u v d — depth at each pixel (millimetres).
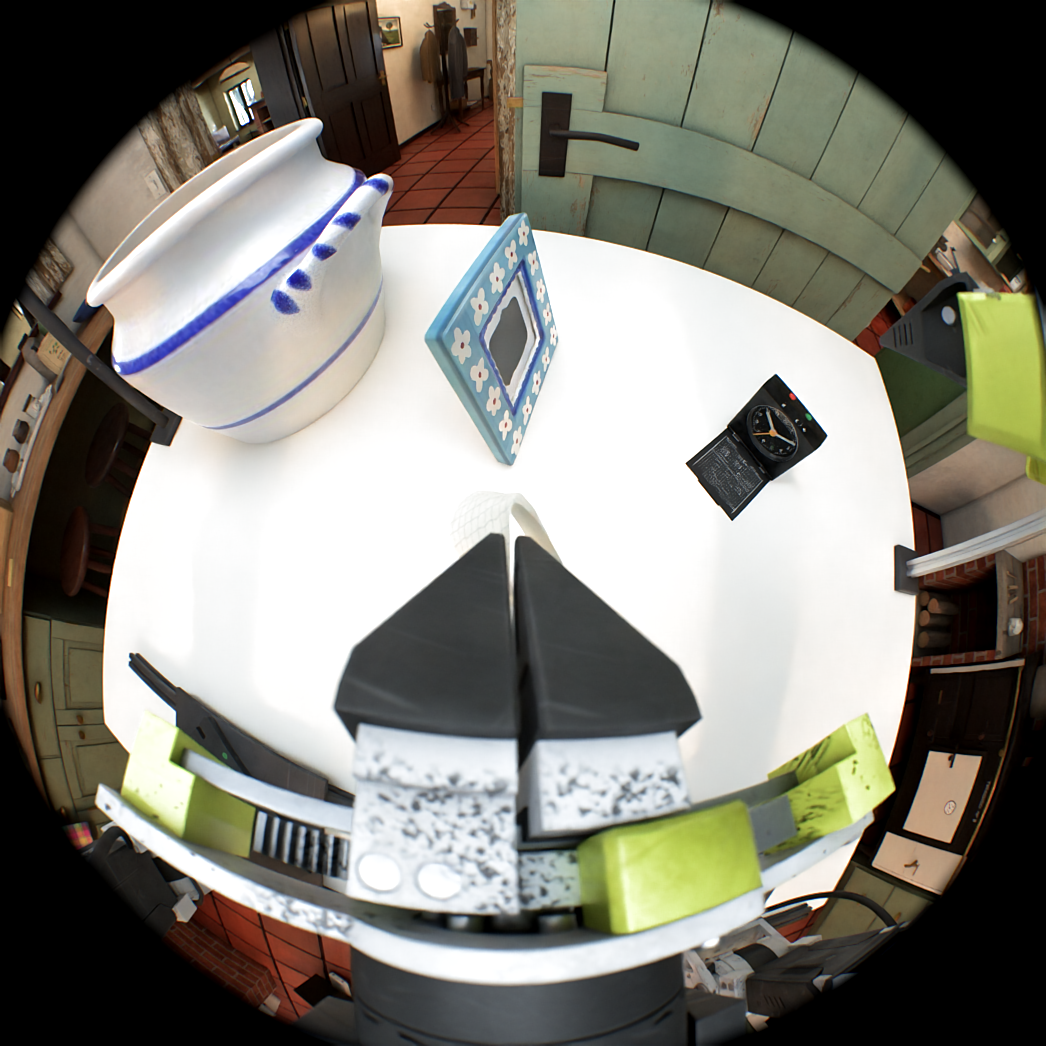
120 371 147
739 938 122
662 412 355
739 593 308
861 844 757
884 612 300
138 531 307
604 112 293
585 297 398
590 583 309
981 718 428
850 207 298
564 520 323
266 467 332
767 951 80
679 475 337
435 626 62
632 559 315
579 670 57
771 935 103
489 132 2362
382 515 321
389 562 310
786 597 306
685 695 53
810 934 567
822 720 270
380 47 804
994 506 799
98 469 599
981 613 806
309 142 130
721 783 258
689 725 51
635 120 297
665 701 52
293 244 170
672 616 302
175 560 300
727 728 274
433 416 348
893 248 321
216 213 112
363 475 330
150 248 88
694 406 359
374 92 1228
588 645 63
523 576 83
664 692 54
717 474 337
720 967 86
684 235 523
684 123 287
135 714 239
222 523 314
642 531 321
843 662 286
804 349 399
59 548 605
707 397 363
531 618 69
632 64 196
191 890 71
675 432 349
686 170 371
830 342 412
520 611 78
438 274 408
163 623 279
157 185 297
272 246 161
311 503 322
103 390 756
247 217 135
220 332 170
